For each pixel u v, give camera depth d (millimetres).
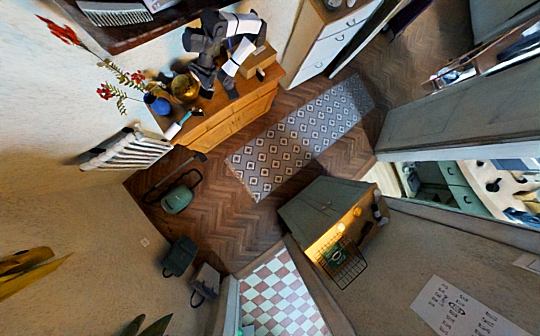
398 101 2120
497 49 1867
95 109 549
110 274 794
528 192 1269
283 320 1728
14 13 353
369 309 589
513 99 987
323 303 719
